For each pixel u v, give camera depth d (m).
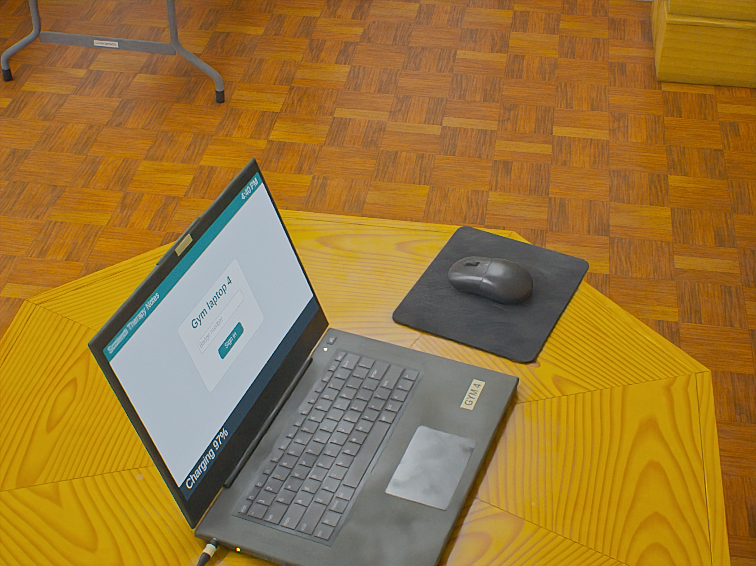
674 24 3.510
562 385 1.457
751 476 2.380
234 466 1.319
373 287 1.602
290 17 3.931
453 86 3.586
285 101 3.506
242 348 1.348
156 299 1.229
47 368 1.471
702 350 2.671
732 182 3.198
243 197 1.374
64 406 1.420
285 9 3.976
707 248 2.968
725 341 2.696
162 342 1.232
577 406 1.429
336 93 3.546
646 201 3.125
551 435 1.391
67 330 1.527
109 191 3.135
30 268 2.877
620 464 1.357
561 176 3.212
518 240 1.687
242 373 1.345
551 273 1.622
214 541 1.245
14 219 3.033
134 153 3.279
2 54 3.534
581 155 3.295
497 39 3.825
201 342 1.286
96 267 2.882
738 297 2.819
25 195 3.116
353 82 3.598
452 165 3.249
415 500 1.290
